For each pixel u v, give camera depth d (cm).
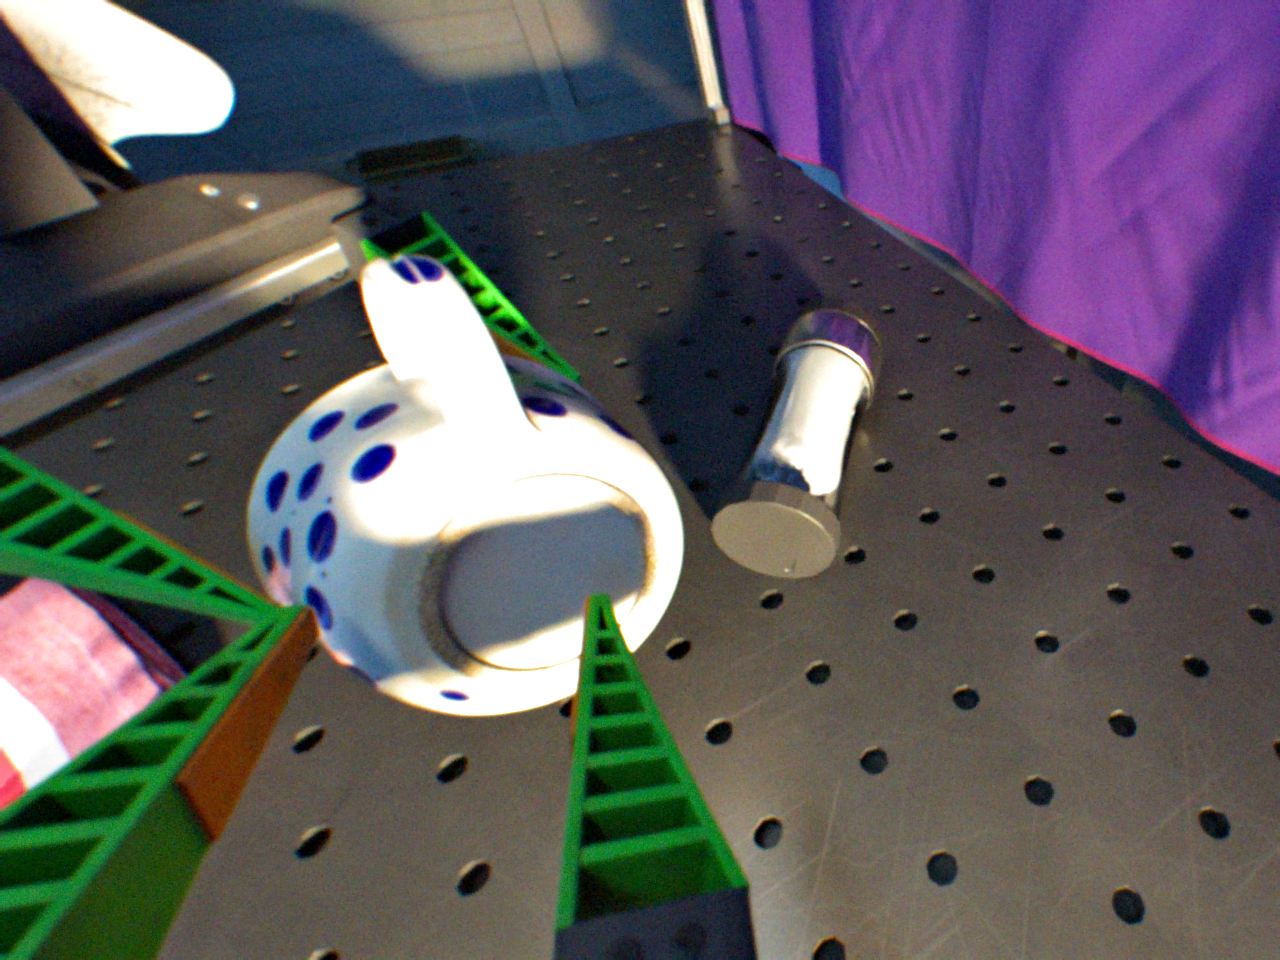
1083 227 41.5
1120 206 39.0
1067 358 46.6
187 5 213.1
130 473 38.6
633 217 62.2
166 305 18.5
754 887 23.9
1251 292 34.1
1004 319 50.0
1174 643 30.9
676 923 8.8
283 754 27.3
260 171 227.7
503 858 24.6
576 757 11.0
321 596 14.3
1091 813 25.7
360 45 241.3
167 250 18.2
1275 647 30.7
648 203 64.3
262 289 20.1
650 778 11.6
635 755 11.2
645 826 10.8
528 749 27.4
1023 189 44.3
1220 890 23.9
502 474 15.3
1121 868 24.4
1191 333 39.5
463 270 22.7
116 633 29.1
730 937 8.8
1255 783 26.5
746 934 8.9
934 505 36.9
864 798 26.1
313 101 243.7
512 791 26.2
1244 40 29.9
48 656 28.8
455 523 14.6
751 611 32.1
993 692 29.2
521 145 287.6
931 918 23.3
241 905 23.5
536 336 22.0
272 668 11.7
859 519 36.2
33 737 26.9
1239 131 32.0
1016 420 41.9
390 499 14.2
